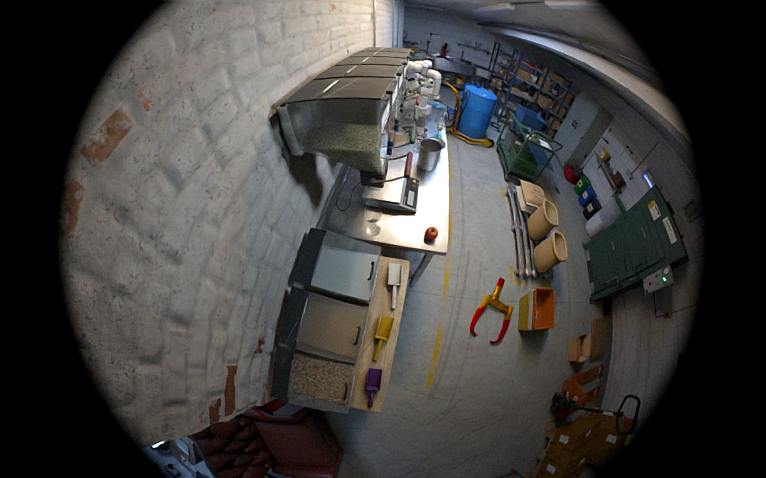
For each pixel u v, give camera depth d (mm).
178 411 117
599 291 1439
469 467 803
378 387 748
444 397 1315
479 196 2270
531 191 1881
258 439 685
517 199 2119
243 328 466
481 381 1358
